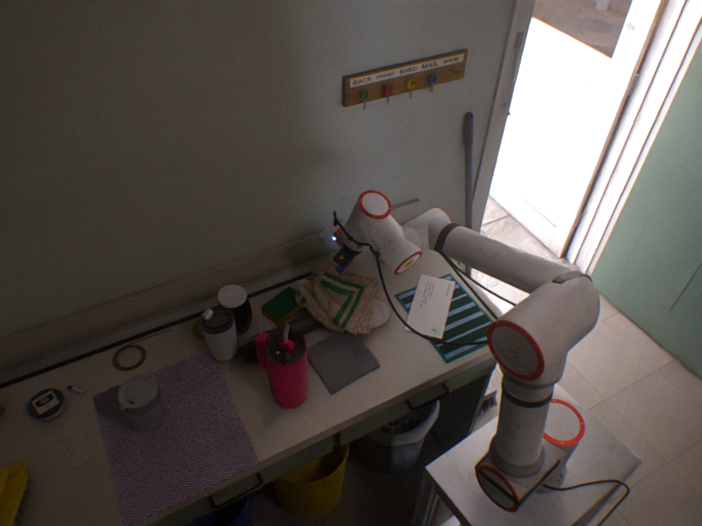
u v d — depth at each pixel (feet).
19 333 4.454
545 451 3.895
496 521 4.198
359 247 4.274
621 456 4.603
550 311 2.983
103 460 4.024
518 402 3.285
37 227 3.997
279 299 5.047
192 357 4.688
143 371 4.578
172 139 4.078
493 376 8.166
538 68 9.024
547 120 9.208
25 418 4.245
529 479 3.700
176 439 4.154
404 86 4.768
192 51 3.741
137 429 4.141
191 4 3.547
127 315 4.859
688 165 7.209
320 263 5.547
